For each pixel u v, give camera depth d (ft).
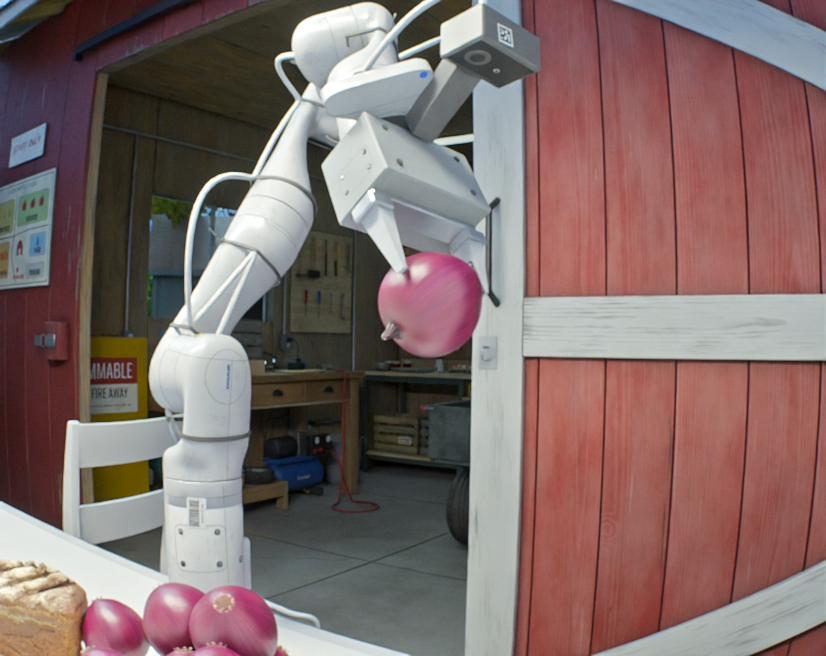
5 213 11.605
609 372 5.854
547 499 6.107
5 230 11.566
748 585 5.134
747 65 5.225
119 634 2.204
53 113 10.890
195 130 16.779
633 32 5.752
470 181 2.055
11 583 2.173
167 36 9.266
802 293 5.017
